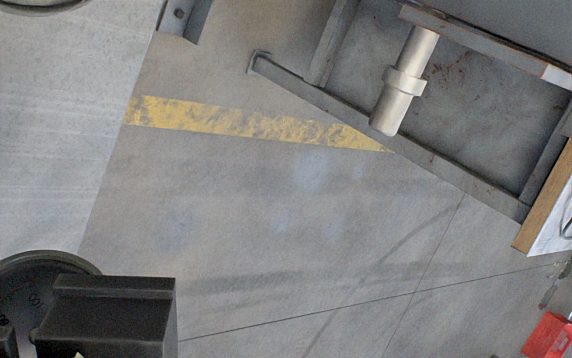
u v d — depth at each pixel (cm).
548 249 140.2
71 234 43.4
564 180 128.7
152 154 171.3
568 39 42.5
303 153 215.5
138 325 14.0
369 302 303.1
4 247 40.3
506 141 143.1
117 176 166.8
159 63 159.3
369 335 320.6
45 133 38.5
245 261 221.6
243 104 185.7
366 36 164.4
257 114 191.6
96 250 173.6
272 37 181.1
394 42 159.7
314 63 168.6
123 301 14.7
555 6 43.0
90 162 41.7
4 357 13.1
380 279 299.6
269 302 244.1
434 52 153.5
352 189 246.7
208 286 214.1
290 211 225.9
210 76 172.4
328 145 223.0
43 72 36.7
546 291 513.0
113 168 164.7
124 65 40.1
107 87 40.0
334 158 229.1
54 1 35.2
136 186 172.7
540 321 543.0
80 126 40.0
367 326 314.0
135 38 39.7
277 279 240.5
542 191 131.2
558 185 129.4
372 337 324.2
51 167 39.9
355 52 166.3
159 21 153.3
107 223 171.8
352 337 308.3
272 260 232.4
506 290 439.8
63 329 13.8
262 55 180.8
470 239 352.2
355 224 260.6
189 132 176.6
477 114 147.1
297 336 271.2
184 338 218.5
